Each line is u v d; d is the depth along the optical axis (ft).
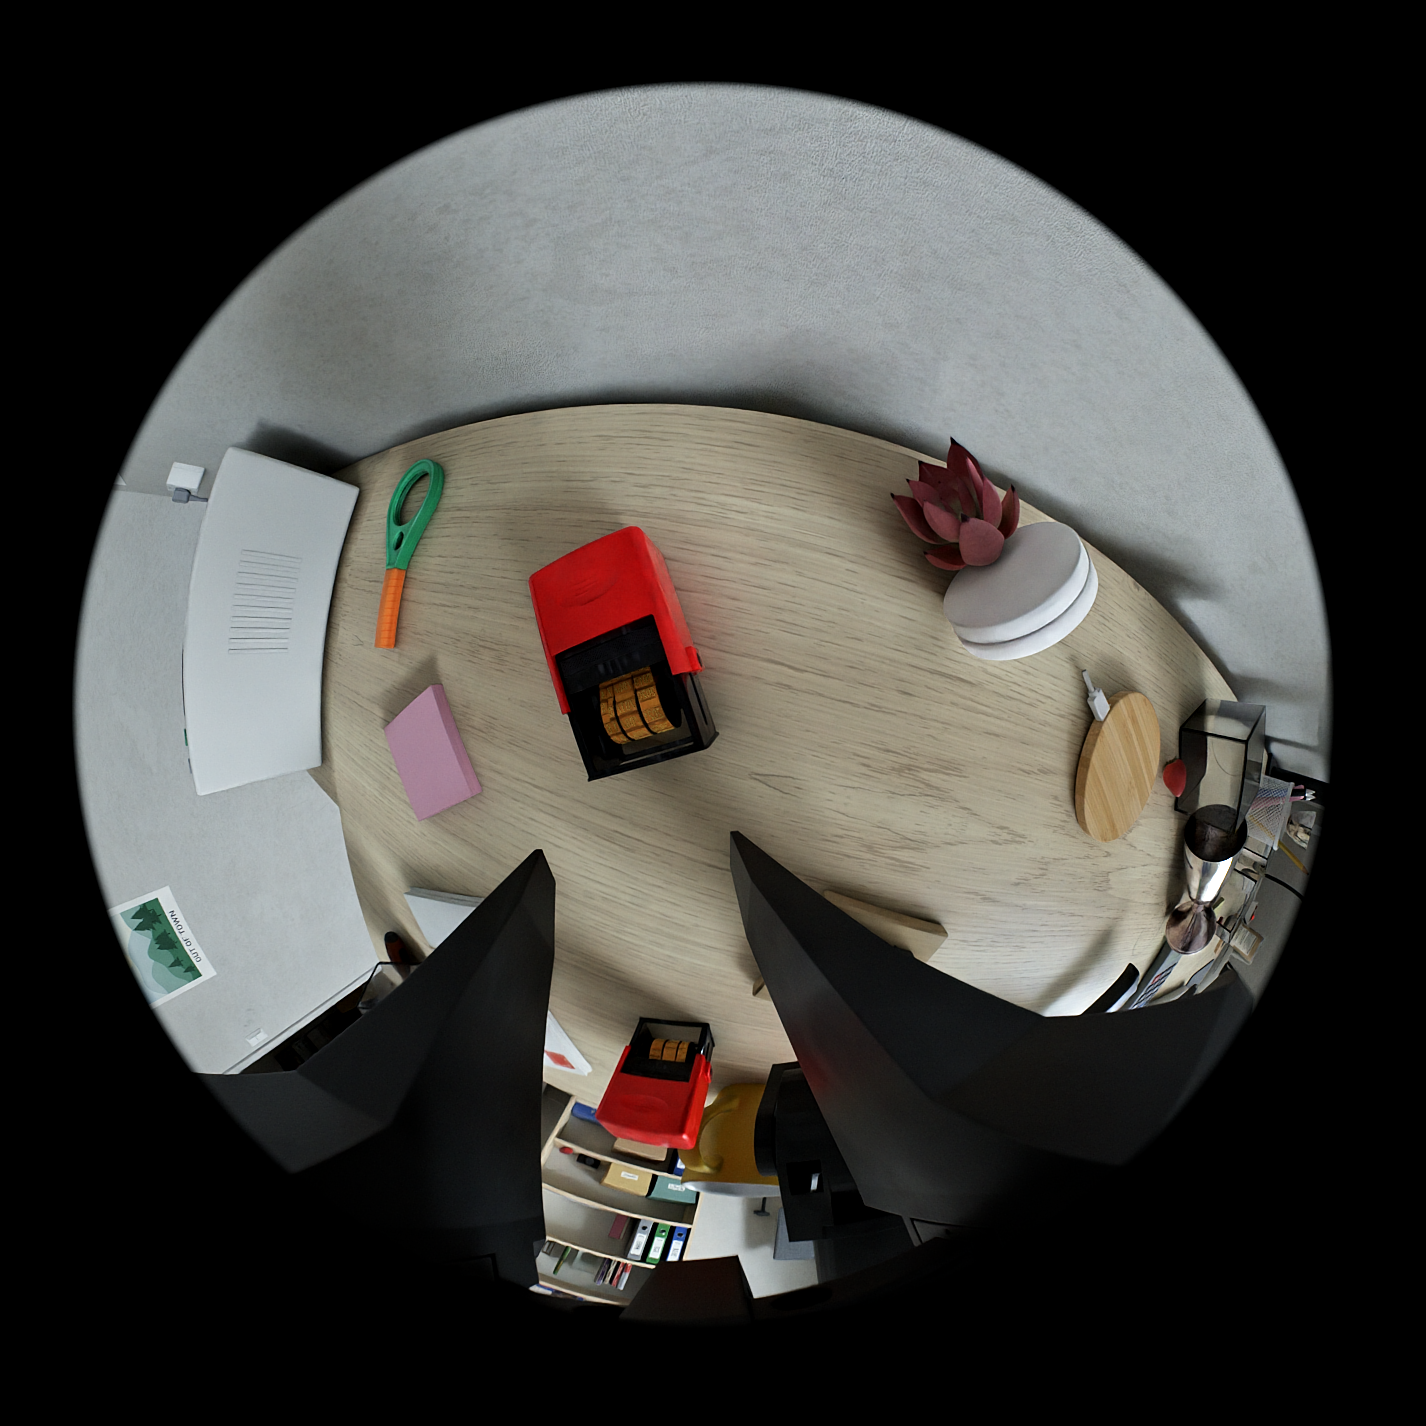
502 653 0.609
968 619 0.364
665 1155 2.917
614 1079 0.452
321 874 2.541
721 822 0.567
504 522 0.587
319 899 2.433
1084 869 0.442
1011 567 0.333
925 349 0.284
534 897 0.173
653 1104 0.393
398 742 0.650
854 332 0.308
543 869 0.198
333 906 2.655
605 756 0.511
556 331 0.384
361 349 0.257
